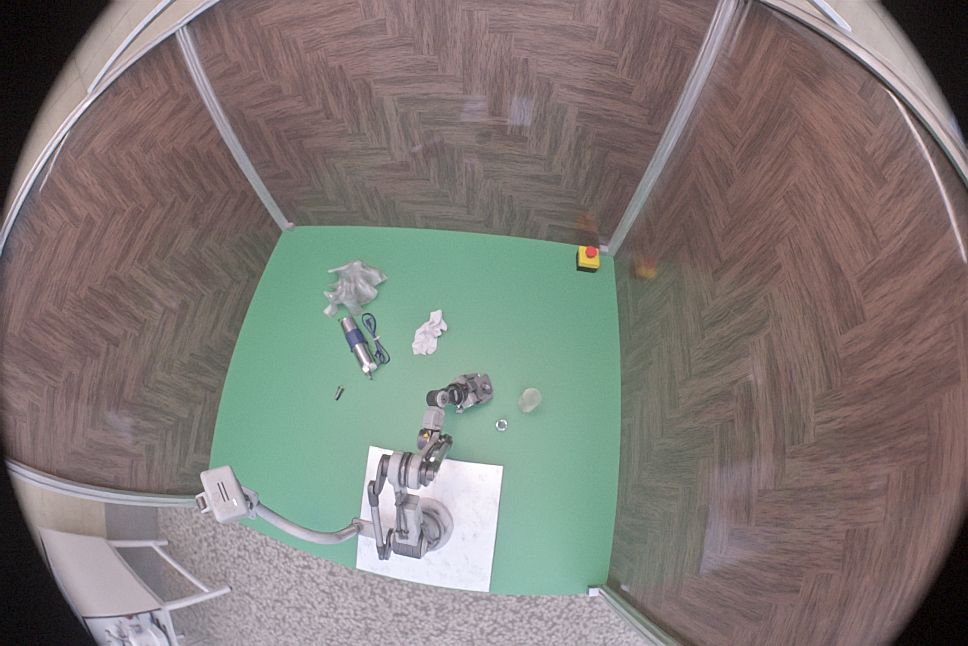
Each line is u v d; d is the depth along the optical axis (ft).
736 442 1.253
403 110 2.159
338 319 3.139
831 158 0.626
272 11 1.050
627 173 2.539
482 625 3.990
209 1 0.620
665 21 1.166
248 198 2.760
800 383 0.895
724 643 0.695
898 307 0.399
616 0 1.128
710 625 0.866
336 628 3.664
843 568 0.347
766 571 0.731
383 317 3.169
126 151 0.911
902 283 0.373
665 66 1.500
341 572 4.217
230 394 2.725
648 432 2.260
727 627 0.750
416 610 4.048
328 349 3.005
